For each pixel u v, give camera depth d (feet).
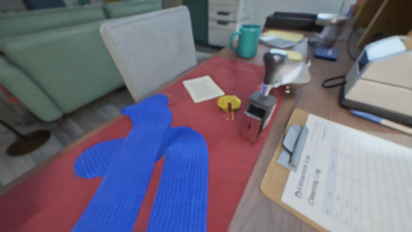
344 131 0.940
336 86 1.359
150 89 1.788
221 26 8.002
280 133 0.950
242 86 1.373
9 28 3.050
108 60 4.424
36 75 3.297
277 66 0.610
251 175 0.748
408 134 0.932
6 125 3.494
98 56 4.163
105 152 0.836
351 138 0.898
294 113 1.077
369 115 1.016
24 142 3.840
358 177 0.721
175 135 0.923
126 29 1.394
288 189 0.684
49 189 0.706
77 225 0.586
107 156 0.817
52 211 0.638
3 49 2.852
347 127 0.969
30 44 3.064
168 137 0.913
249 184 0.715
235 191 0.689
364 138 0.897
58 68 3.550
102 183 0.708
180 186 0.695
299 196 0.661
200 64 1.756
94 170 0.757
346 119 1.038
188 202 0.644
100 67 4.302
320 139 0.895
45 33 3.234
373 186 0.689
